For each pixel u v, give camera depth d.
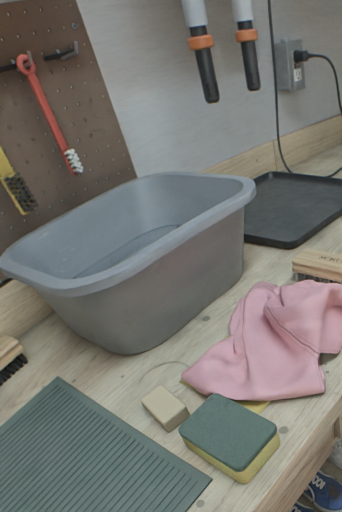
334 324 0.488
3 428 0.463
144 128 0.645
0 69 0.405
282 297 0.558
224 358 0.476
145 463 0.412
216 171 0.818
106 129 0.568
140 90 0.601
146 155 0.676
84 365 0.531
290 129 0.978
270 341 0.488
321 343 0.458
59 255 0.562
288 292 0.561
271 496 0.399
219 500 0.382
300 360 0.470
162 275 0.470
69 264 0.581
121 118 0.599
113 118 0.568
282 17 0.769
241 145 0.865
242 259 0.615
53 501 0.387
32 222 0.538
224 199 0.592
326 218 0.717
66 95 0.491
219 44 0.680
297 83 0.852
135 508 0.377
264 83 0.827
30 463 0.422
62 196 0.560
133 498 0.384
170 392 0.453
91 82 0.511
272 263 0.658
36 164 0.503
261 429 0.392
